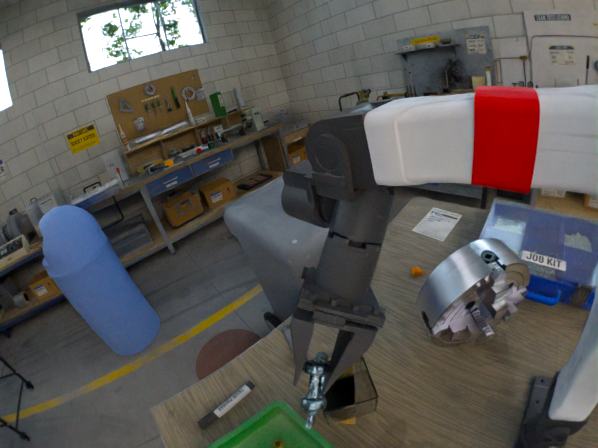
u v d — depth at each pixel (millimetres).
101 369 1099
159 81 2688
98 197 1803
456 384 248
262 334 1291
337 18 2587
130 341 1217
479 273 254
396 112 144
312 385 184
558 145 74
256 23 3360
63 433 575
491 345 276
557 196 1144
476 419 176
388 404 268
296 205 271
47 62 1849
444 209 696
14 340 1239
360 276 208
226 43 3139
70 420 679
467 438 156
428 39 1901
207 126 3133
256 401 331
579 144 63
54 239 963
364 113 160
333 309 188
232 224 904
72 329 1460
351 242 220
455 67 1820
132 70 2483
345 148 178
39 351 1175
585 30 696
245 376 386
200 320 1482
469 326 255
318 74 3227
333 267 216
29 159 1888
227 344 819
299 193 268
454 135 122
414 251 583
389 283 517
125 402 883
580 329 174
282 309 1024
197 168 2426
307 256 641
